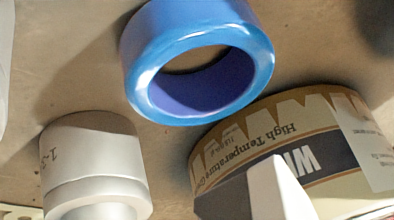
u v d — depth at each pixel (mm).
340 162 151
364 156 155
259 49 117
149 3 116
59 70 135
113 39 130
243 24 110
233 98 138
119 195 140
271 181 53
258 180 55
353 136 161
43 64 130
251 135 169
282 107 170
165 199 249
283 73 169
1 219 221
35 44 122
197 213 58
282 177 54
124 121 164
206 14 107
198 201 60
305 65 168
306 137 160
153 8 114
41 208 218
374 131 170
